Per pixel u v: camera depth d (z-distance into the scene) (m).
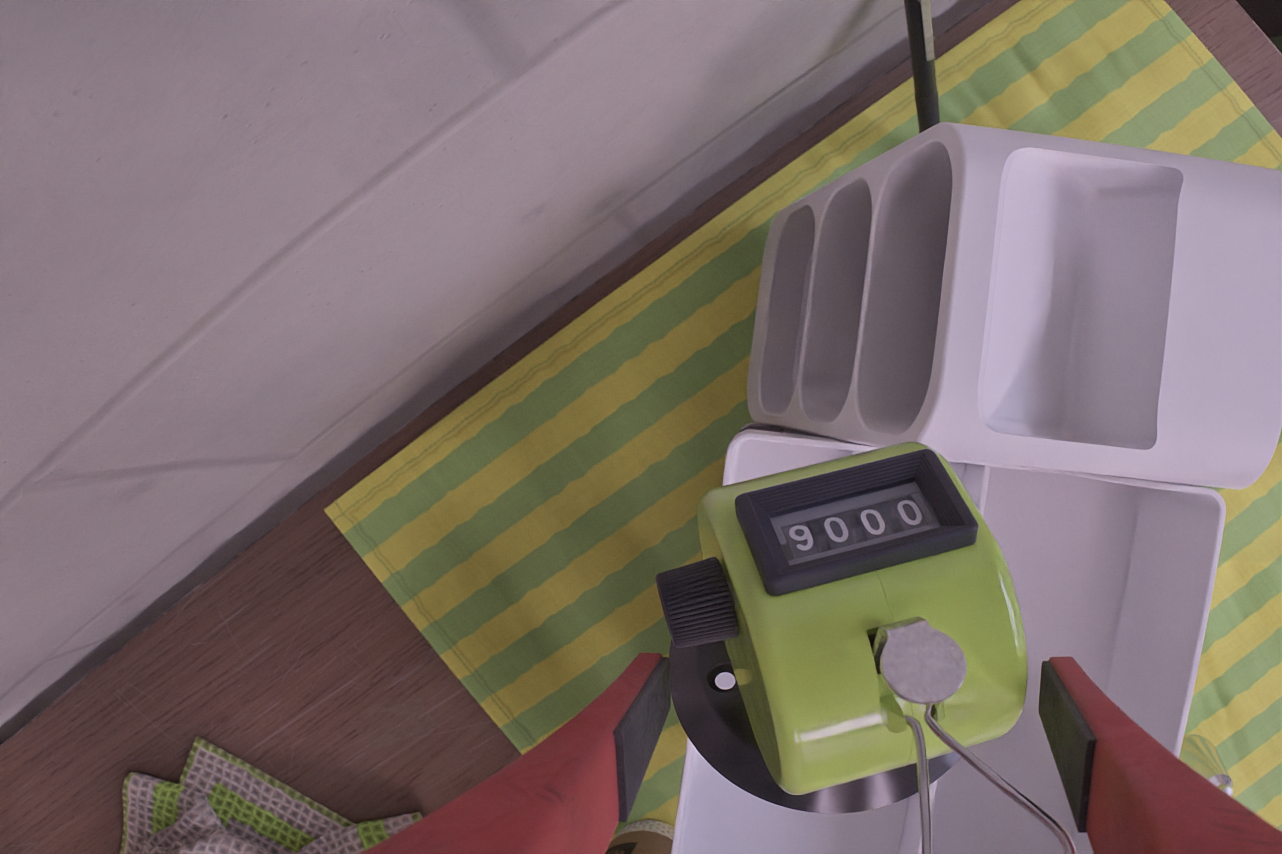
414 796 0.548
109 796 0.568
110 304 0.236
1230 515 0.501
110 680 0.566
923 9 0.401
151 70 0.169
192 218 0.227
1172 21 0.499
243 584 0.555
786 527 0.144
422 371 0.514
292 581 0.552
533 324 0.587
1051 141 0.296
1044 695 0.139
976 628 0.133
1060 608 0.386
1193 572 0.322
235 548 0.596
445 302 0.431
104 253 0.213
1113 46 0.502
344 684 0.550
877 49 0.510
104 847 0.570
